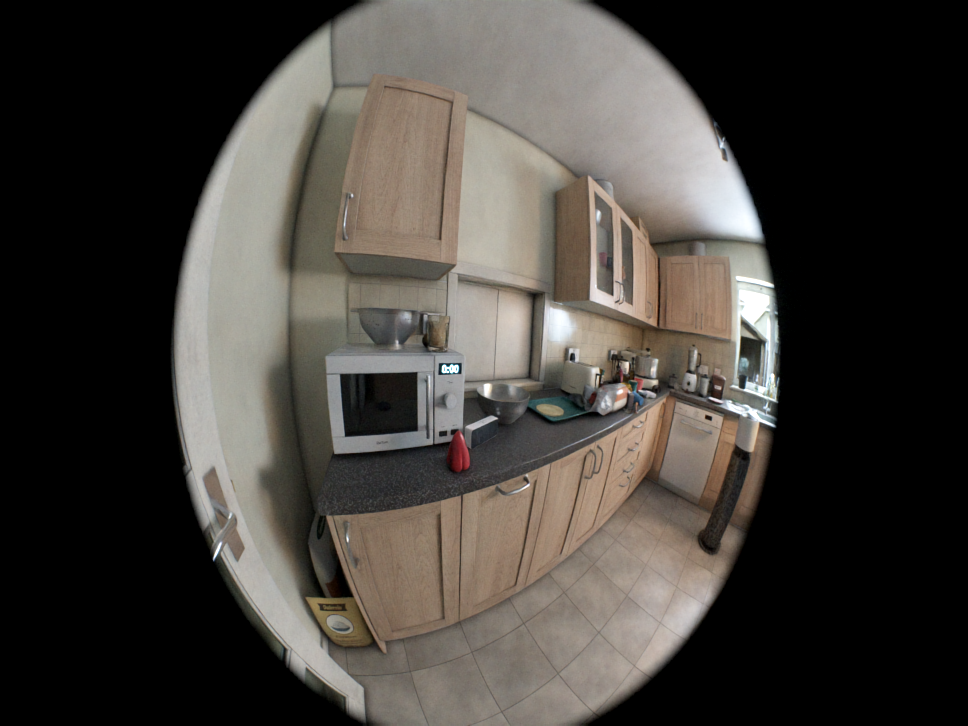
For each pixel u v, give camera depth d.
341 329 0.857
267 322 0.536
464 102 0.646
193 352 0.095
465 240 1.072
